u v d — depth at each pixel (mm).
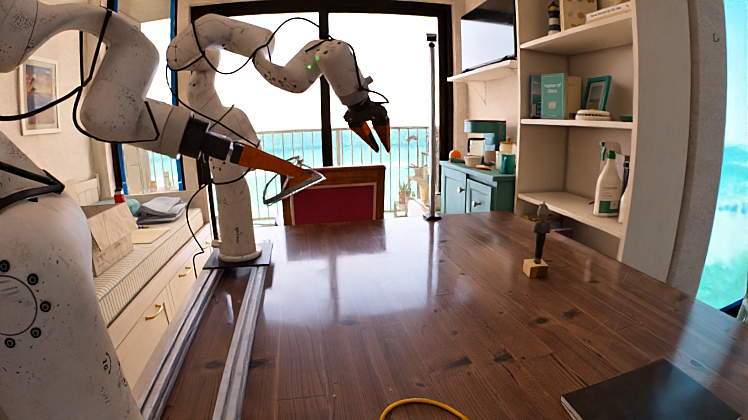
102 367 181
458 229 1287
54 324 146
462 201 1993
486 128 2085
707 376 408
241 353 535
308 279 894
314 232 1290
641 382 416
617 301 694
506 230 1257
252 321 640
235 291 822
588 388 429
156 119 433
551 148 1591
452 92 2765
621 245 982
